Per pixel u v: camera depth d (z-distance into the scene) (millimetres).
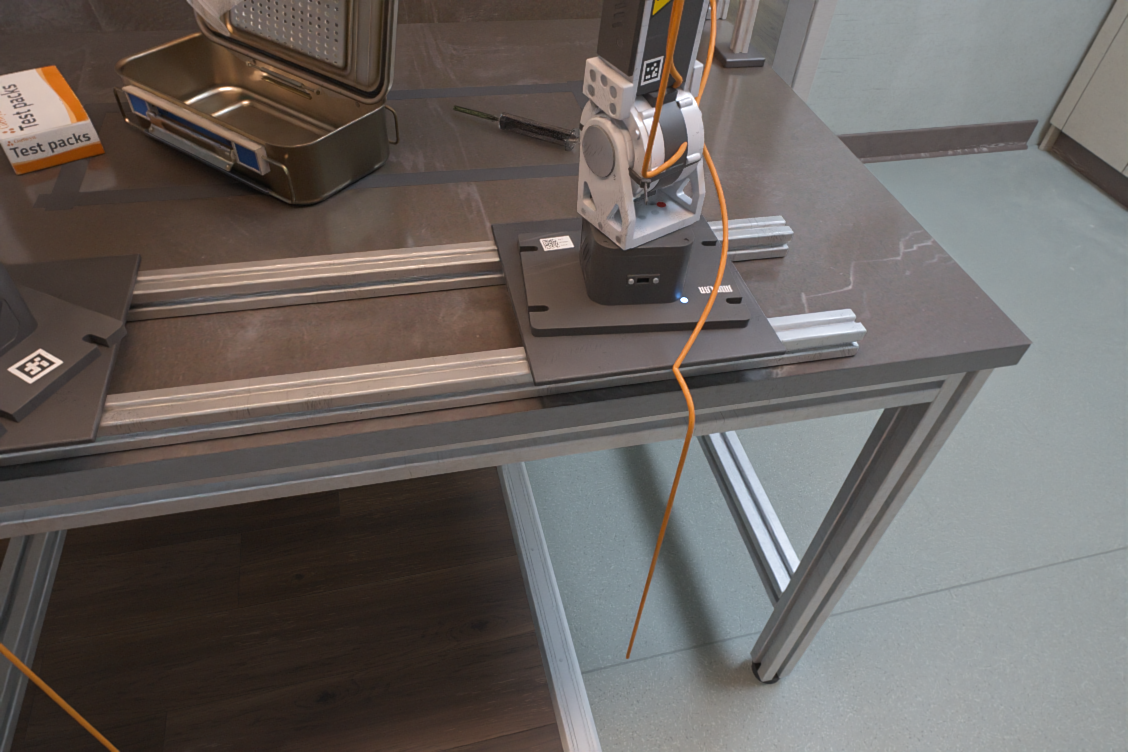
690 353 587
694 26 498
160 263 682
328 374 557
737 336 604
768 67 1062
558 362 571
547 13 1129
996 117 2485
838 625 1311
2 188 748
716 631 1290
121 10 1000
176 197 755
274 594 1290
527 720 1170
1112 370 1819
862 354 652
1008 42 2285
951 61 2283
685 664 1246
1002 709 1225
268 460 557
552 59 1037
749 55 1057
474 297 675
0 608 1014
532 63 1025
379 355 616
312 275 635
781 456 1569
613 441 655
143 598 1271
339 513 1411
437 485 1468
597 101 522
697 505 1470
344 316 647
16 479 514
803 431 1622
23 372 520
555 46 1069
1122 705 1241
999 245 2167
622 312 603
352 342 625
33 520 560
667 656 1253
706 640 1277
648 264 582
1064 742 1194
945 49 2247
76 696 1155
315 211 753
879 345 662
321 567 1331
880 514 889
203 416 527
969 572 1401
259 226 730
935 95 2359
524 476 1491
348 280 646
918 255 761
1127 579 1411
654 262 581
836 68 2200
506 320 656
